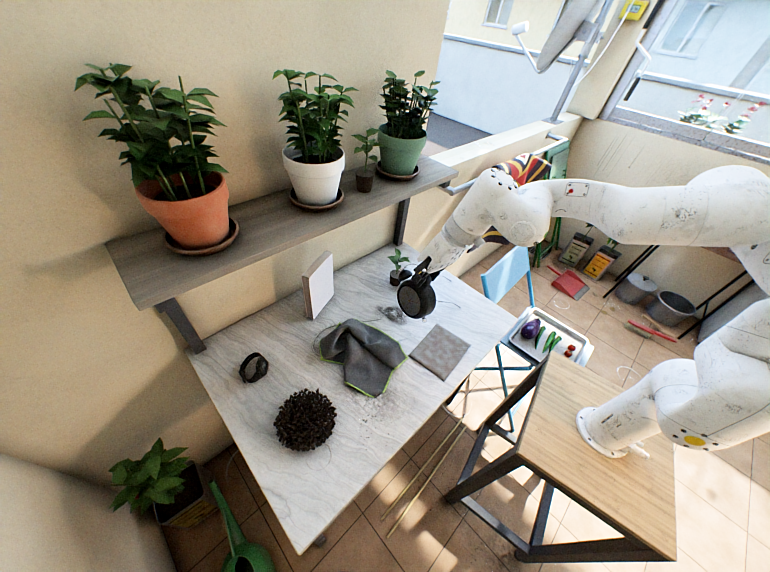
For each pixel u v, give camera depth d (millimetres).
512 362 1758
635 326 2000
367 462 667
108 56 425
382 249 1222
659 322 2099
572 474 695
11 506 594
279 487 619
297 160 660
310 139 582
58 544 645
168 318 737
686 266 2087
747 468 1447
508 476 1329
